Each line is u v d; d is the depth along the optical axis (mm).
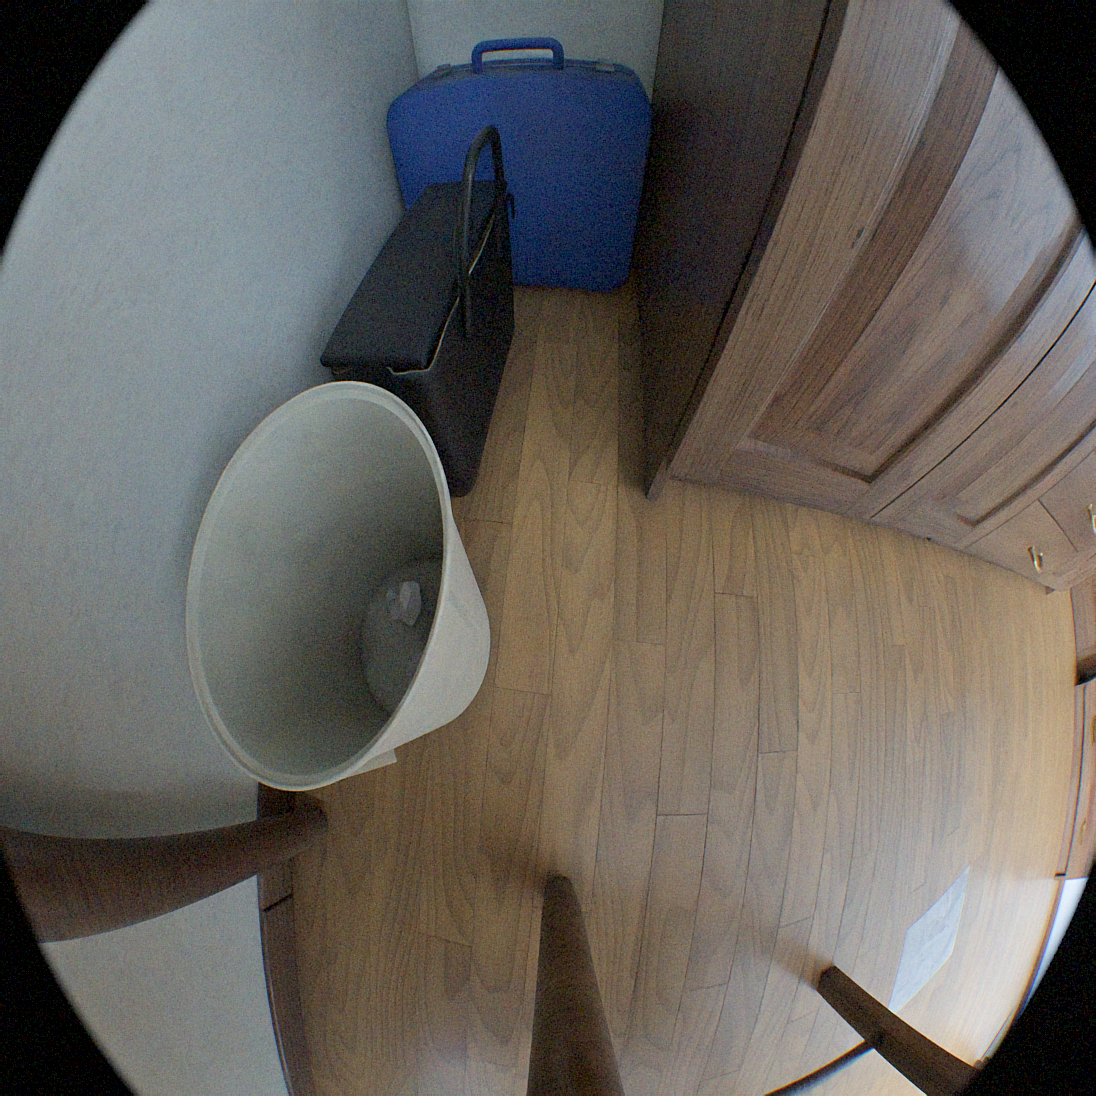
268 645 250
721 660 416
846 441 273
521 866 352
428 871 346
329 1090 204
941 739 355
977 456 200
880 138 70
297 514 277
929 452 235
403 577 442
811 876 326
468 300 301
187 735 206
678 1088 235
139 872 84
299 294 318
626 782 379
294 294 310
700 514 470
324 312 374
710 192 228
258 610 245
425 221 331
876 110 59
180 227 132
